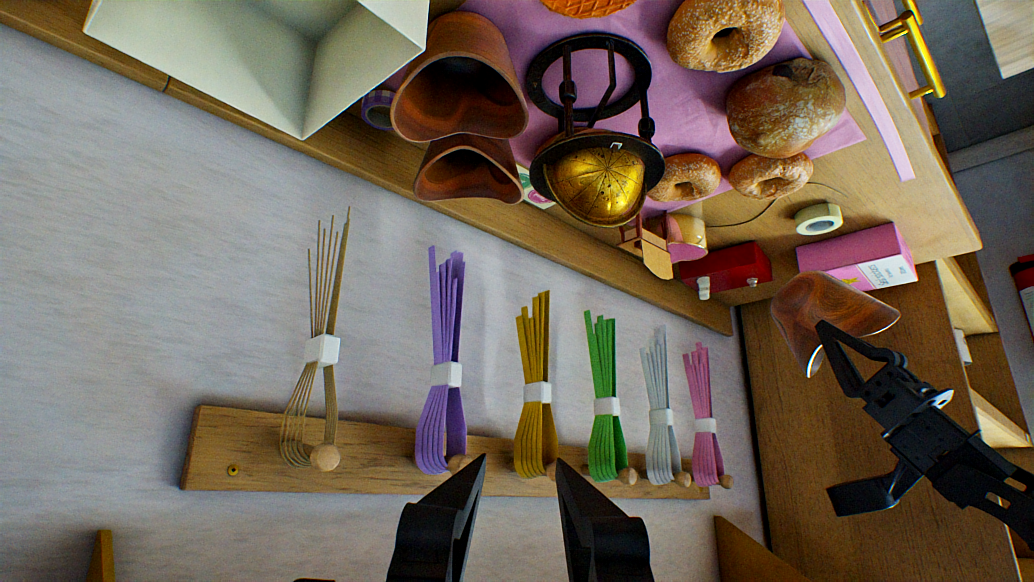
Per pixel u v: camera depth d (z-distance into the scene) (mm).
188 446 409
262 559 433
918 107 886
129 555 376
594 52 493
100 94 428
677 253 787
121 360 398
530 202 743
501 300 690
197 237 454
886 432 442
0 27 393
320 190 546
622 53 487
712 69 481
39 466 354
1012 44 618
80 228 399
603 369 705
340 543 478
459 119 492
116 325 401
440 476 545
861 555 921
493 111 485
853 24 460
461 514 211
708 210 759
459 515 206
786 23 460
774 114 494
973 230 807
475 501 248
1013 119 1968
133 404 397
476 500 249
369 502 506
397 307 578
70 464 365
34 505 348
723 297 1081
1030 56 634
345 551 480
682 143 617
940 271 1205
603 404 692
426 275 615
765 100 493
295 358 489
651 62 503
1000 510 428
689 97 546
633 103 549
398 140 611
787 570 830
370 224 578
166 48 383
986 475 433
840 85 489
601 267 835
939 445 466
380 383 543
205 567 405
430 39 423
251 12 439
